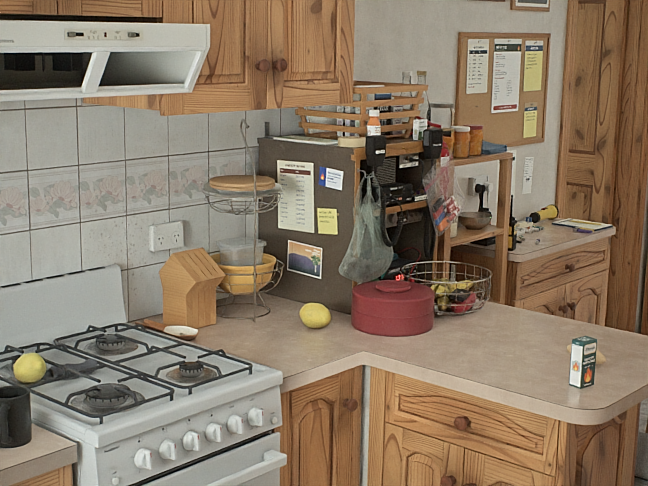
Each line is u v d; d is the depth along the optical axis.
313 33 2.878
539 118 4.512
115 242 2.875
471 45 4.033
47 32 2.047
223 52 2.637
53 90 2.152
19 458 2.018
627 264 5.486
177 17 2.507
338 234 3.052
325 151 3.032
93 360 2.483
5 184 2.589
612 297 5.571
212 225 3.142
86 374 2.326
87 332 2.720
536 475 2.460
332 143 3.076
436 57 3.890
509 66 4.261
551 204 4.725
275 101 2.804
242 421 2.346
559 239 4.159
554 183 4.717
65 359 2.562
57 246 2.732
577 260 4.257
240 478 2.335
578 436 2.442
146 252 2.964
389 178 3.122
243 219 3.239
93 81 2.197
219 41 2.621
